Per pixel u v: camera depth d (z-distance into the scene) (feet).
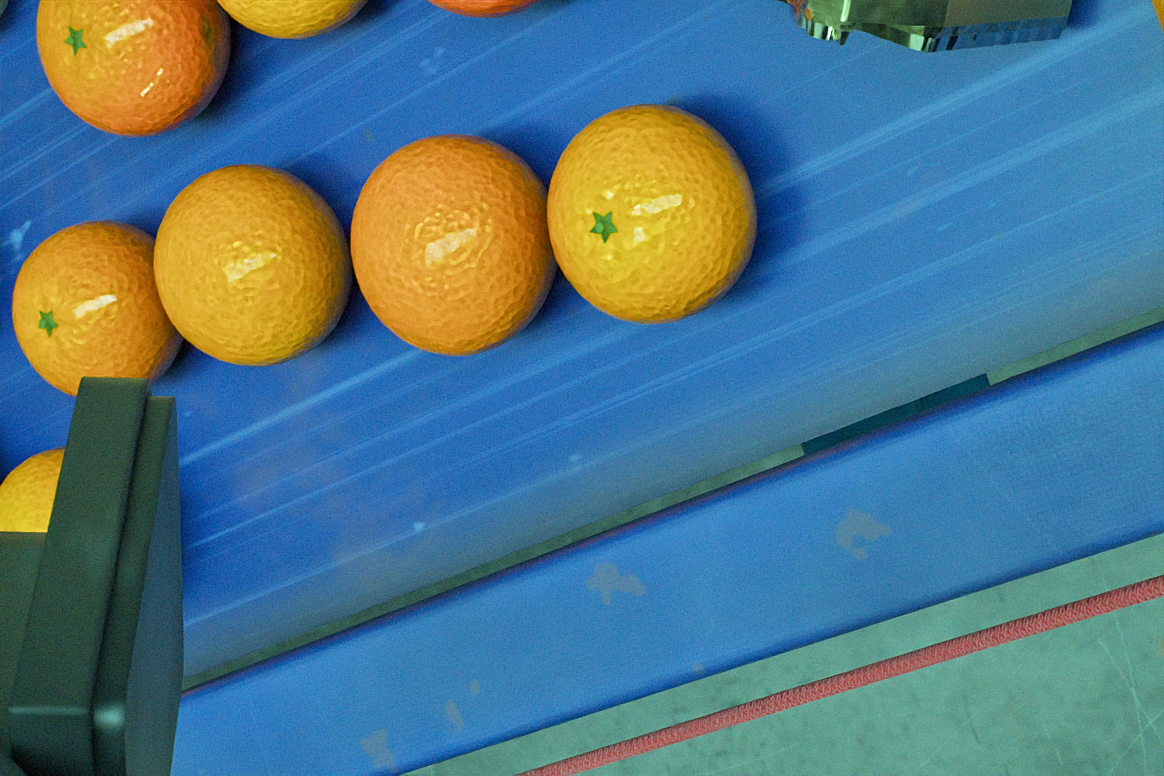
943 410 1.495
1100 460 1.431
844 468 1.534
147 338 2.254
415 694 1.785
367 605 2.288
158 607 0.574
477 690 1.749
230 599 2.393
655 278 1.867
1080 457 1.438
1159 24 1.731
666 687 1.658
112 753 0.508
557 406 2.111
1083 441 1.435
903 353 1.903
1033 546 1.467
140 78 2.139
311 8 2.045
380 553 2.266
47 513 2.313
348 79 2.176
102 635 0.516
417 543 2.237
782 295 1.957
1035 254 1.821
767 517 1.575
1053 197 1.804
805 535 1.561
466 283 1.965
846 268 1.917
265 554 2.353
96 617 0.519
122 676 0.510
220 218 2.107
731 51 1.940
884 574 1.532
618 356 2.063
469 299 1.971
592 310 2.069
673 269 1.861
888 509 1.521
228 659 2.411
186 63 2.146
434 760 1.793
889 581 1.531
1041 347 1.833
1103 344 1.736
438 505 2.213
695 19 1.953
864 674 2.428
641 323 1.925
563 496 2.127
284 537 2.334
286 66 2.215
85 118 2.198
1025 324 1.837
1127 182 1.768
